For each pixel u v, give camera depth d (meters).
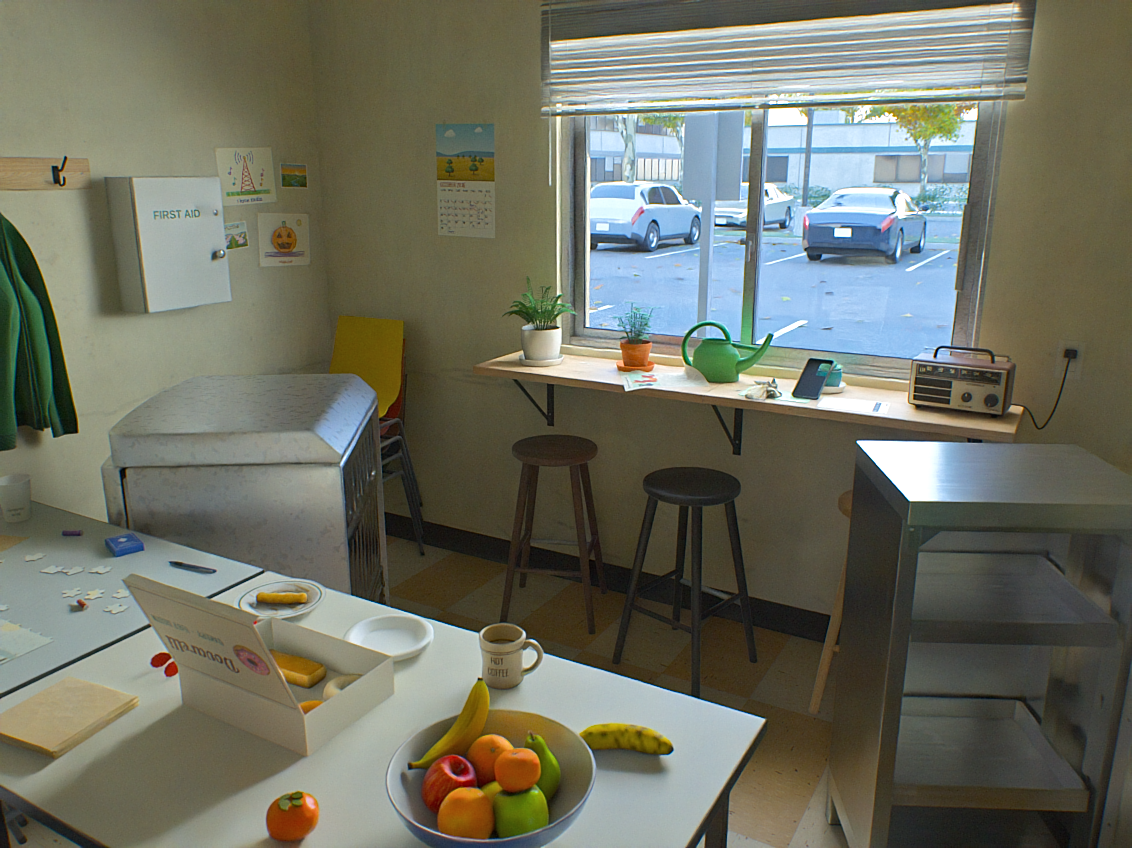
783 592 3.308
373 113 3.739
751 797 2.457
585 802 1.202
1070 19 2.484
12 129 2.831
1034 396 2.744
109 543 2.217
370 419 3.034
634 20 3.053
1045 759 2.109
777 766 2.585
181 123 3.341
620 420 3.486
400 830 1.275
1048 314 2.675
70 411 3.023
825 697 2.925
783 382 3.055
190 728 1.510
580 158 3.393
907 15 2.656
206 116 3.429
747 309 3.169
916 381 2.691
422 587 3.705
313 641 1.691
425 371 3.915
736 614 3.423
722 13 2.916
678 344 3.366
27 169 2.868
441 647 1.767
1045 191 2.607
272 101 3.687
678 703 1.580
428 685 1.636
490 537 3.943
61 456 3.109
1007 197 2.658
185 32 3.306
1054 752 2.067
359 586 2.730
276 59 3.677
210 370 3.597
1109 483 1.832
